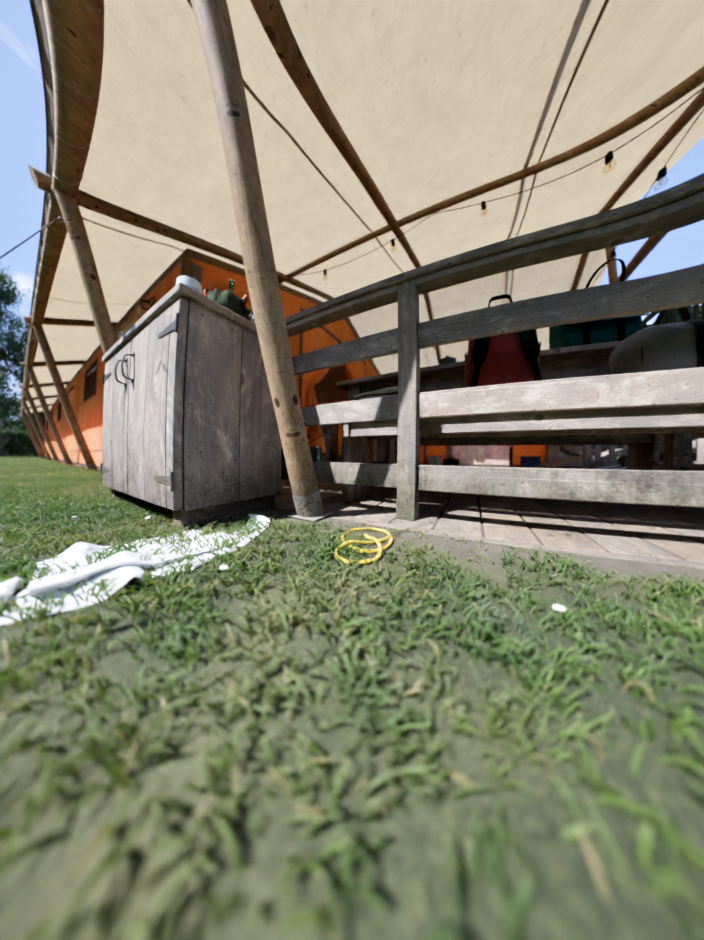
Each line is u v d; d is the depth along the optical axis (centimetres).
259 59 83.1
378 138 123.7
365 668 22.5
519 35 86.2
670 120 131.8
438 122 114.9
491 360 82.2
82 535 51.9
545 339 383.2
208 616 29.2
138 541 55.1
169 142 104.2
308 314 104.7
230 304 84.5
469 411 74.2
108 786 11.6
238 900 9.3
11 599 28.5
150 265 205.0
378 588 37.0
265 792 12.4
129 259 185.4
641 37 95.4
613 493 55.6
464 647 25.4
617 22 89.5
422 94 101.3
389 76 94.0
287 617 30.6
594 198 187.0
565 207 196.5
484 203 169.5
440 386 130.2
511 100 105.3
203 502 71.6
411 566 43.5
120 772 12.8
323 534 64.7
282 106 100.1
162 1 70.2
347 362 98.7
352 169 138.0
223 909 8.8
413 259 275.0
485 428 82.6
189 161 116.5
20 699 16.3
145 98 87.2
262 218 58.9
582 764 13.3
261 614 29.7
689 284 46.5
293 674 20.7
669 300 48.5
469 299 346.4
